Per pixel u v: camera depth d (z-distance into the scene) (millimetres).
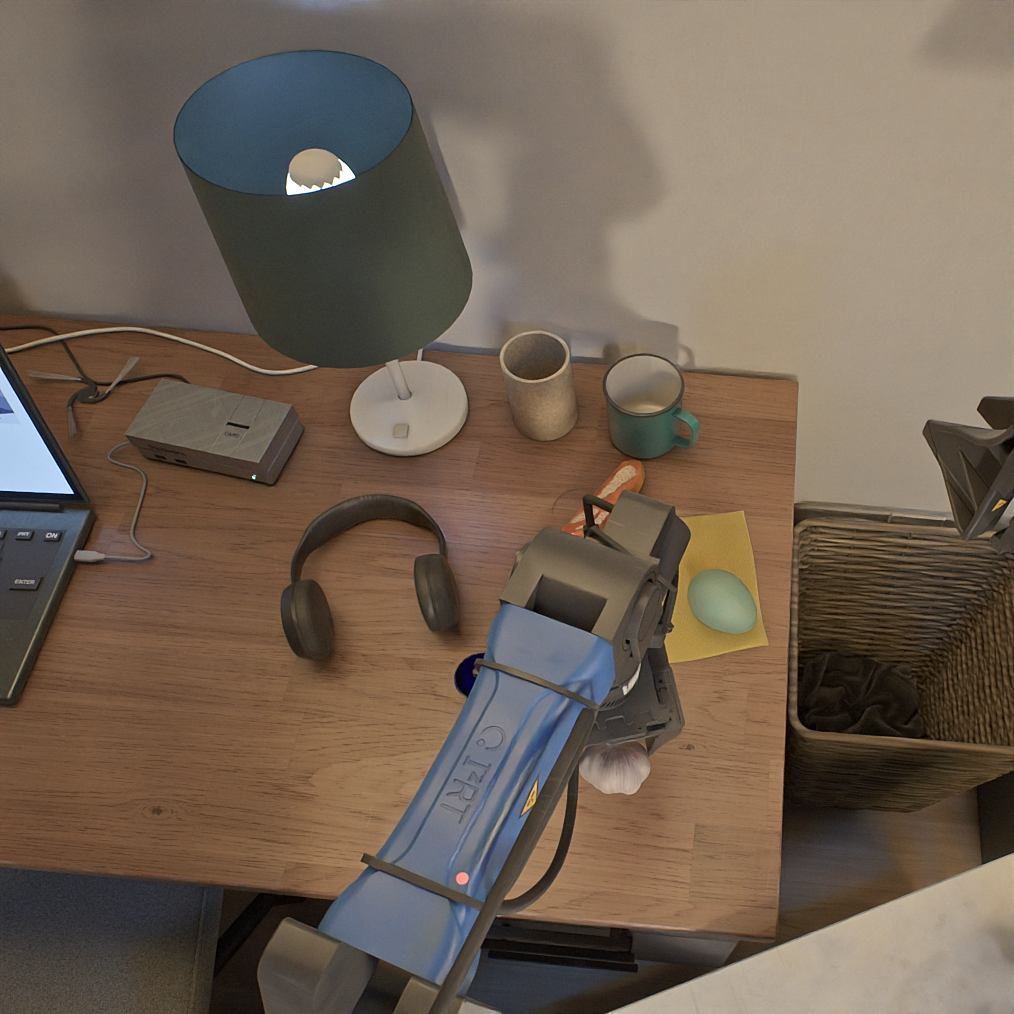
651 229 892
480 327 1039
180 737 823
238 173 782
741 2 692
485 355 1056
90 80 802
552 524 944
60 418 997
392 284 742
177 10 738
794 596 1188
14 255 1004
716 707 849
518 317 1019
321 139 811
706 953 1202
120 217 941
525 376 990
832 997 703
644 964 1428
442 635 879
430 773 410
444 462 980
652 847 785
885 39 707
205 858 772
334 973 372
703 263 924
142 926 1009
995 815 1471
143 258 990
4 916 1008
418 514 910
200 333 1062
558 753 454
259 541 926
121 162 878
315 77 757
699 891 768
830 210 853
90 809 790
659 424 934
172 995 978
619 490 935
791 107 764
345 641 873
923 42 706
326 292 724
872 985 708
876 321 974
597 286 966
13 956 992
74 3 741
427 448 976
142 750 816
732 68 739
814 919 1467
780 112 769
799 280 933
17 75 804
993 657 1324
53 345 1048
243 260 711
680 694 855
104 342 1052
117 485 955
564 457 987
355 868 771
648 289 963
